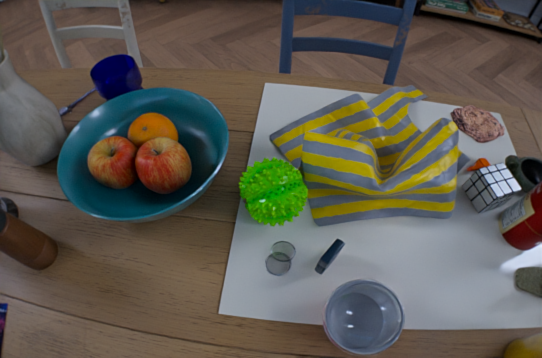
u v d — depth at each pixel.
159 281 0.409
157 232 0.449
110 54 1.920
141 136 0.443
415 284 0.406
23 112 0.422
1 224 0.316
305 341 0.370
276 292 0.402
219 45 1.945
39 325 0.365
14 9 2.493
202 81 0.629
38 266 0.394
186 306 0.392
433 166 0.403
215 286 0.408
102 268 0.416
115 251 0.430
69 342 0.356
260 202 0.392
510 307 0.382
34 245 0.372
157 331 0.373
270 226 0.454
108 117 0.490
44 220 0.453
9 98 0.396
